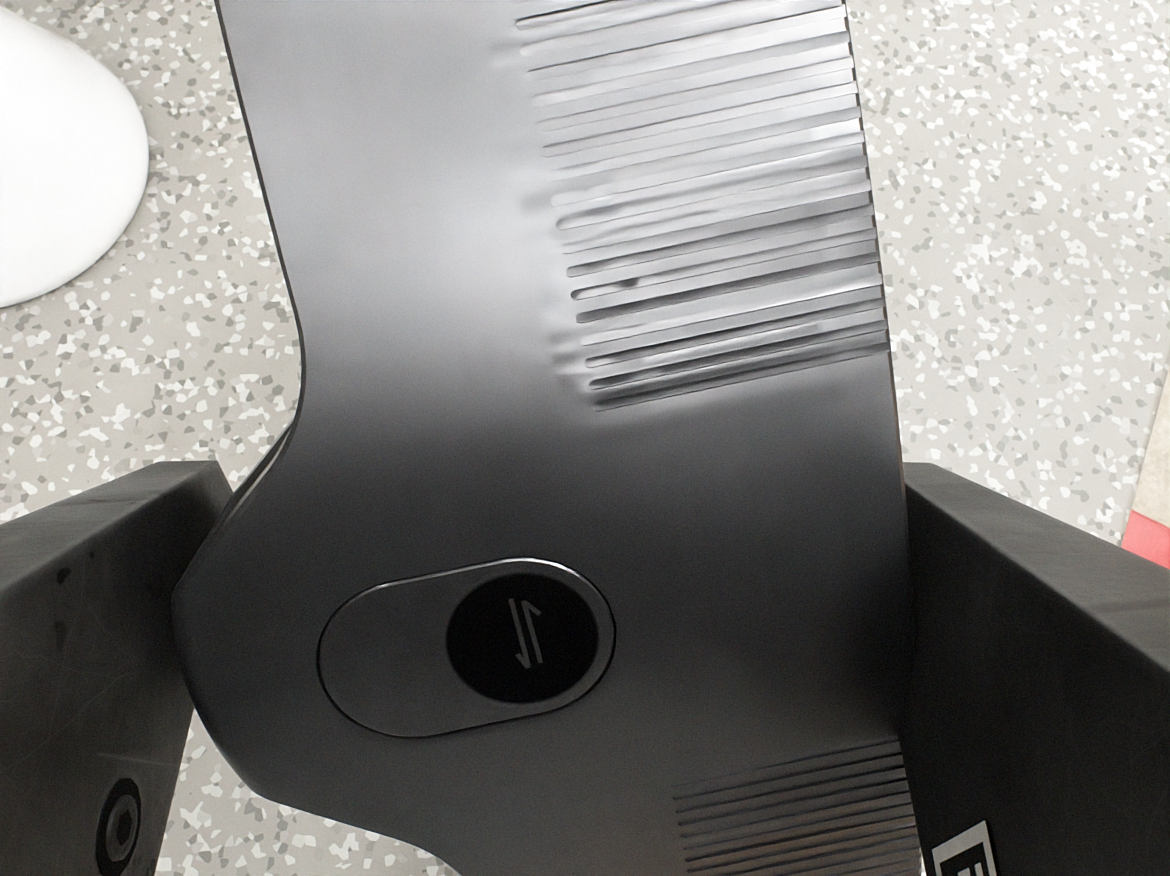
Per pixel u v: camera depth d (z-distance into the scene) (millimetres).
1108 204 271
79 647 79
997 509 91
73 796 78
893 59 282
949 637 88
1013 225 267
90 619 80
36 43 226
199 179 258
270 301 249
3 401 237
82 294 246
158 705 94
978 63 284
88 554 80
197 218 255
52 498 230
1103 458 248
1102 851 63
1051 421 250
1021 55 285
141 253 251
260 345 245
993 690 79
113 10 273
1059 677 68
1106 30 290
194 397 240
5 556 76
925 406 249
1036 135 277
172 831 209
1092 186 273
